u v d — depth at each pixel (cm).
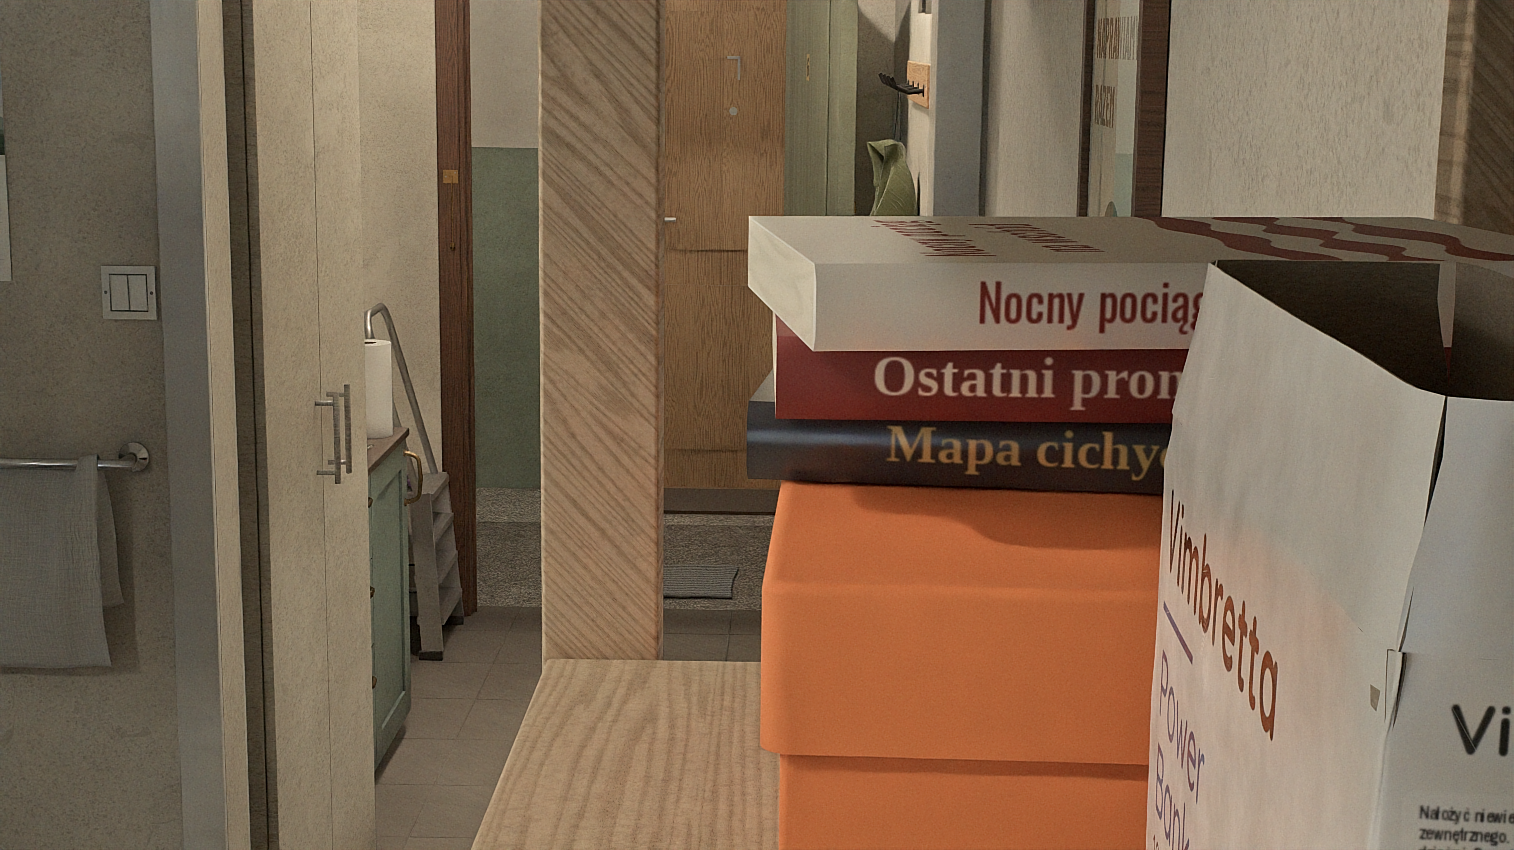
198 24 311.7
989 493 51.8
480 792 497.4
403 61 618.6
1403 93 98.8
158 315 319.7
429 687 577.2
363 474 421.7
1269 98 126.7
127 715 331.3
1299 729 26.0
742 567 713.5
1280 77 123.9
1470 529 22.2
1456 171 75.5
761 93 808.3
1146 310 47.9
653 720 71.4
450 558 622.5
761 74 807.0
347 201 402.9
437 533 602.3
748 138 811.5
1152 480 51.3
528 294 821.9
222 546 328.8
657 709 72.6
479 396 829.5
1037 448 51.5
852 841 43.8
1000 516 49.3
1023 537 47.3
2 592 318.3
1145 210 163.1
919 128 484.5
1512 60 74.1
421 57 618.3
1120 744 42.7
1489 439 22.2
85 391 322.0
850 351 49.6
